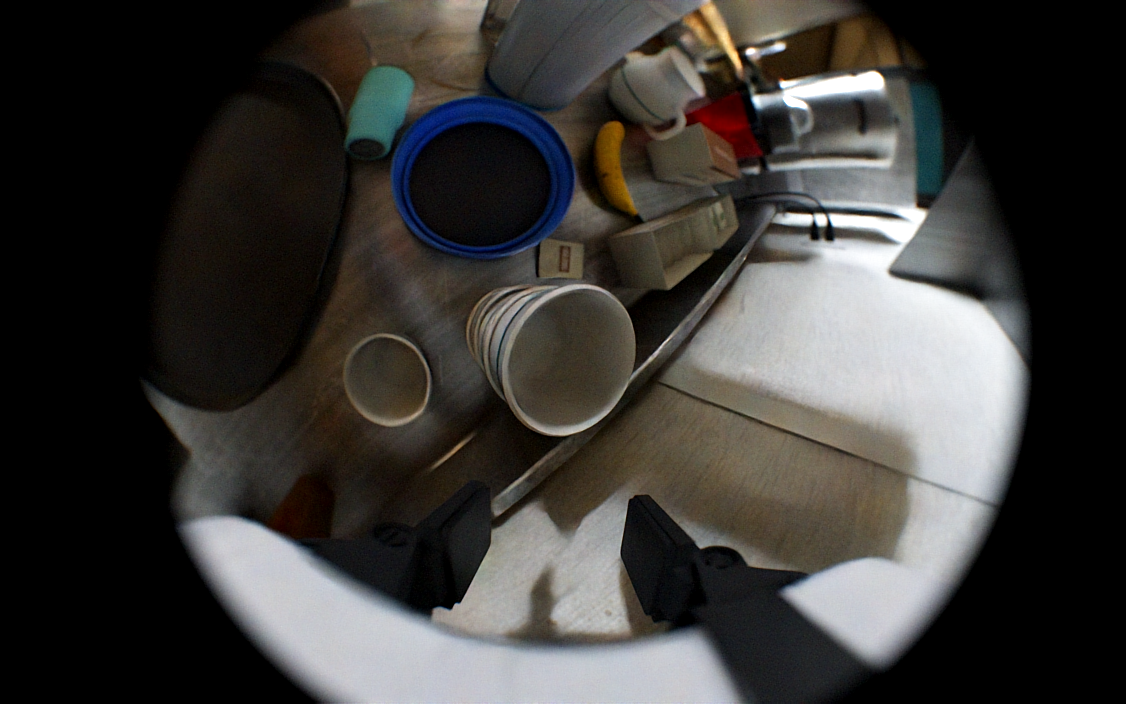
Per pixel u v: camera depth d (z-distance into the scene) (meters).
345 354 0.137
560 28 0.066
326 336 0.122
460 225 0.178
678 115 0.196
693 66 0.133
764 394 0.165
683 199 0.369
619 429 0.211
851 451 0.080
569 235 0.252
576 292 0.097
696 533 0.106
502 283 0.221
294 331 0.095
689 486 0.138
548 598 0.094
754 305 0.268
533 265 0.236
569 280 0.266
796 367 0.165
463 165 0.158
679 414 0.196
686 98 0.180
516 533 0.149
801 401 0.138
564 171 0.207
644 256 0.255
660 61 0.137
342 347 0.134
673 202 0.352
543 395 0.139
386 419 0.131
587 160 0.238
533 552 0.131
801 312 0.212
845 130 0.136
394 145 0.113
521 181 0.198
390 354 0.160
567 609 0.085
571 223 0.250
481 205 0.182
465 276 0.197
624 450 0.189
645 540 0.051
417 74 0.087
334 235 0.102
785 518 0.082
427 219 0.158
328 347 0.124
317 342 0.116
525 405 0.117
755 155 0.289
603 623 0.072
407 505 0.162
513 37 0.077
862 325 0.141
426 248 0.168
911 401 0.060
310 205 0.081
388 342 0.157
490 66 0.115
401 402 0.158
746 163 0.394
